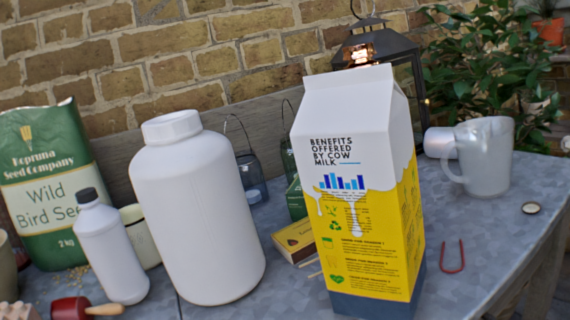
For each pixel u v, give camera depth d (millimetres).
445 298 251
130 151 564
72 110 427
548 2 1054
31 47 508
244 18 725
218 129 649
